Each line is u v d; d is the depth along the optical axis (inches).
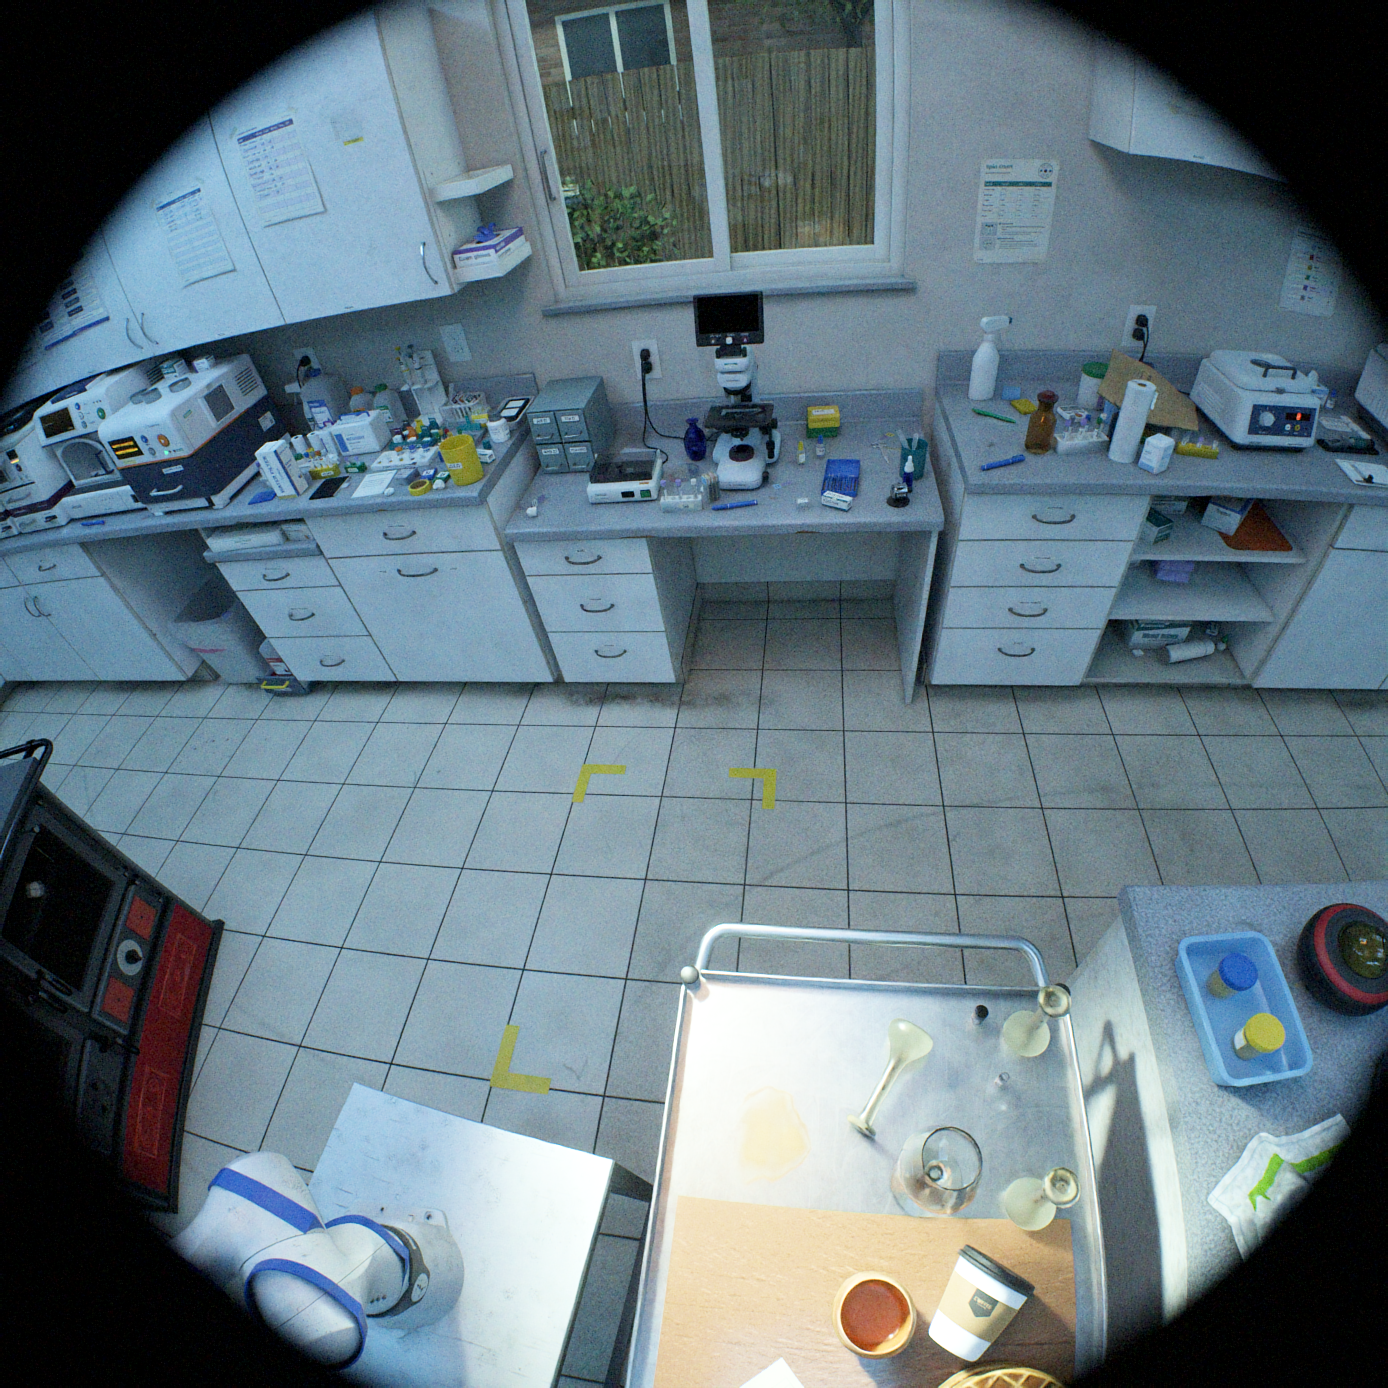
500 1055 66.37
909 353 80.91
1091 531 69.69
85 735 108.04
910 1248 26.89
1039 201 66.39
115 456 75.28
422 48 57.77
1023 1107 30.32
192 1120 62.81
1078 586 75.34
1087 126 60.03
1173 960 32.57
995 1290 23.04
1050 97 58.69
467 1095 63.87
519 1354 30.11
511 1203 35.54
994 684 87.85
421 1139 38.25
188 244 65.54
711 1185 29.64
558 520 77.74
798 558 103.99
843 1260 26.90
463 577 84.50
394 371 89.33
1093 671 86.83
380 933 77.19
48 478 82.92
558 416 80.01
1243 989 28.96
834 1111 31.34
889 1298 25.41
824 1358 24.28
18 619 101.28
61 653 106.83
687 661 100.64
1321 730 81.75
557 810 87.00
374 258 66.83
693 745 92.11
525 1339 30.65
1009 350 78.60
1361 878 67.18
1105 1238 33.23
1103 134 57.03
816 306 78.19
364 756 97.24
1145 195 63.84
